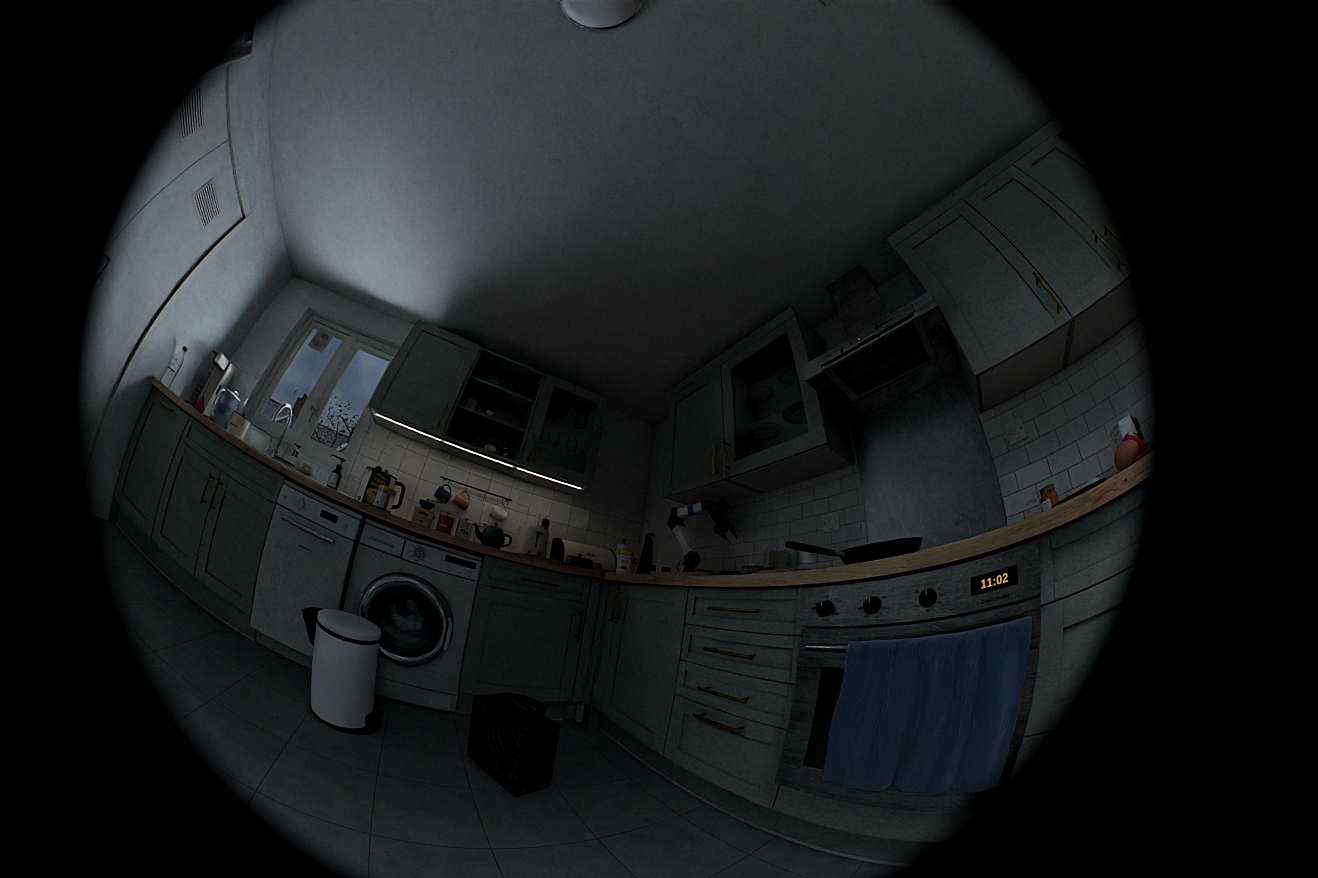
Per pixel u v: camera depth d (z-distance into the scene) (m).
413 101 0.735
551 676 1.237
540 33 0.551
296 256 1.427
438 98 0.751
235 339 1.155
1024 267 0.370
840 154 0.788
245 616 0.588
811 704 0.470
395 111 0.756
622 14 0.463
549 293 1.768
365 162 0.957
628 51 0.622
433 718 0.837
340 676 0.567
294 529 0.880
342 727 0.465
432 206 1.256
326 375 1.677
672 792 0.601
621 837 0.356
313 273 1.599
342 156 0.885
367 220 1.281
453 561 1.272
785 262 1.336
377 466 1.607
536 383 2.321
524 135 0.958
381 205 1.209
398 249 1.492
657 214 1.260
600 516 2.345
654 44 0.586
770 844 0.246
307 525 0.925
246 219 0.795
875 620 0.463
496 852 0.223
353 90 0.582
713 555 1.741
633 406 2.732
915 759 0.165
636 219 1.298
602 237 1.408
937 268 0.727
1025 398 0.507
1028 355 0.409
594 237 1.412
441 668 1.026
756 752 0.516
